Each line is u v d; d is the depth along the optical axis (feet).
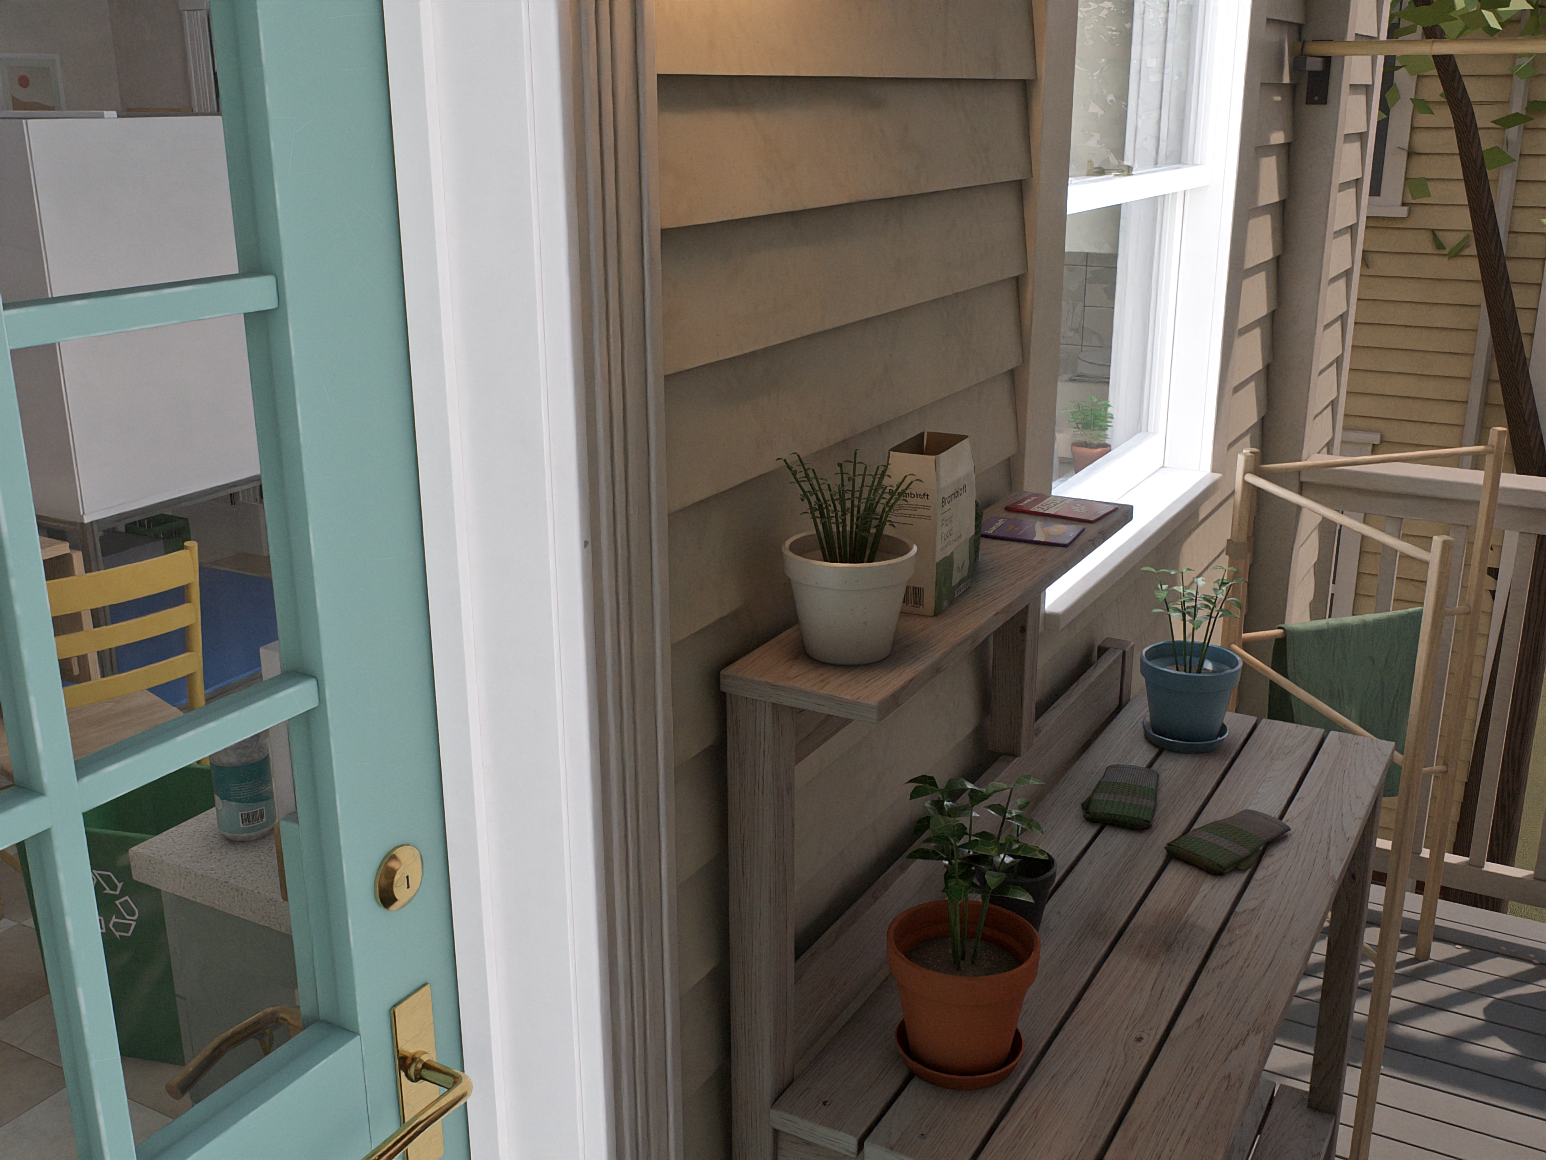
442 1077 3.960
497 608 3.742
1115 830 6.296
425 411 3.632
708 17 3.801
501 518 3.657
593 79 3.386
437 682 3.859
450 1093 3.874
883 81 4.756
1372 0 11.913
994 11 5.401
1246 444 10.223
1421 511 10.306
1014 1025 4.675
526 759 3.832
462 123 3.399
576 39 3.331
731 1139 4.835
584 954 3.941
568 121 3.318
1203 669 7.161
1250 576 10.926
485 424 3.602
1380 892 11.430
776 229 4.299
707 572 4.202
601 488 3.657
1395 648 9.608
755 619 4.522
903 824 5.782
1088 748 7.085
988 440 5.935
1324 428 12.820
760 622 4.548
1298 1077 9.294
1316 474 10.452
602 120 3.444
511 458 3.591
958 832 4.451
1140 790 6.538
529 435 3.546
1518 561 10.109
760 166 4.126
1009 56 5.535
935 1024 4.595
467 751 3.872
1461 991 10.169
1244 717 7.426
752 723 4.274
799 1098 4.627
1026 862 5.593
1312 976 10.372
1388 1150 8.647
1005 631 6.150
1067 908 5.697
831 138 4.471
